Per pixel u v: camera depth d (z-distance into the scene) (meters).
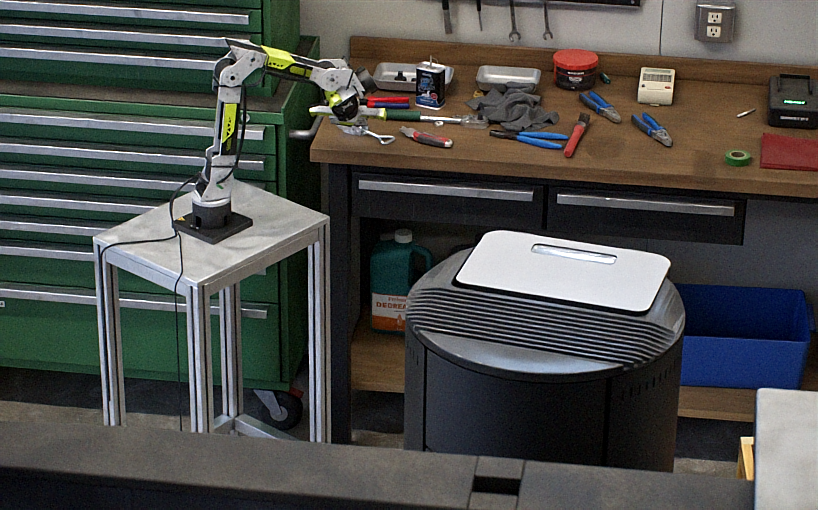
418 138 5.604
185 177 5.751
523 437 4.291
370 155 5.560
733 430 6.155
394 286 6.127
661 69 5.966
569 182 5.572
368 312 6.315
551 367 4.241
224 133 5.258
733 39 5.955
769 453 3.099
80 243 5.885
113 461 3.353
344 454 3.380
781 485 3.027
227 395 5.903
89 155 5.724
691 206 5.512
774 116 5.710
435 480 3.320
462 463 3.362
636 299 4.488
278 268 5.936
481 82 5.868
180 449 3.386
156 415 6.184
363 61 6.084
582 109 5.812
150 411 6.203
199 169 5.736
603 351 4.299
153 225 5.394
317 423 5.694
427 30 6.068
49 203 5.804
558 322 4.405
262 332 5.928
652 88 5.838
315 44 6.011
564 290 4.518
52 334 6.025
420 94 5.800
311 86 5.996
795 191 5.441
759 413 3.196
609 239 6.274
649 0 5.940
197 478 3.315
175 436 3.419
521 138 5.615
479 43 6.064
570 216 5.609
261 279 5.856
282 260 5.838
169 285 5.210
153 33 5.630
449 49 6.054
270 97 5.714
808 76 5.855
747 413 5.851
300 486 3.300
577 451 4.307
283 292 5.880
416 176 5.623
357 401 6.267
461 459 3.372
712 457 6.030
